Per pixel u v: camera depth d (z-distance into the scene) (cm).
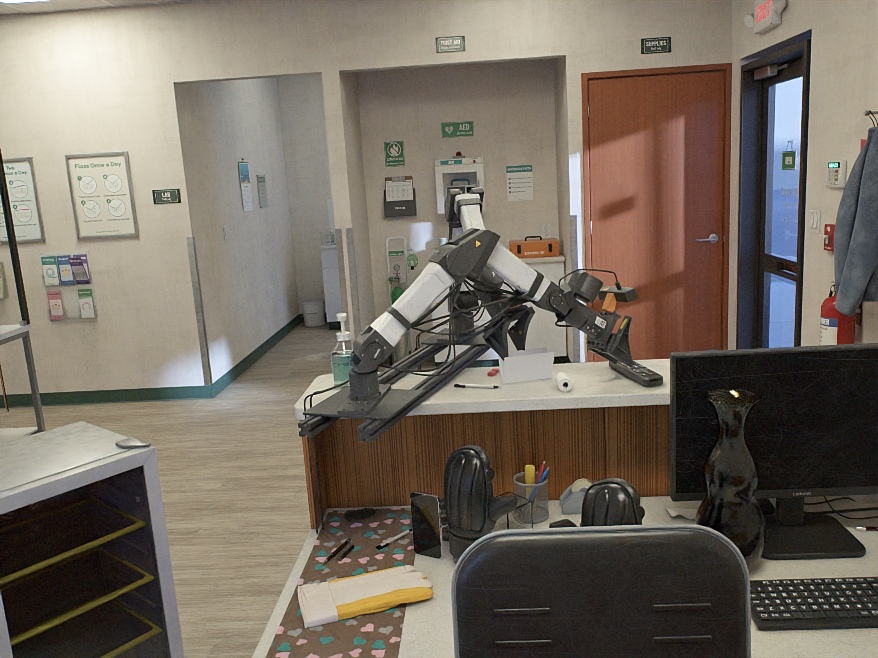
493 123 604.4
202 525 357.5
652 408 184.3
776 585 142.3
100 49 526.5
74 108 535.4
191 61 525.4
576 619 112.9
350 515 184.0
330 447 190.1
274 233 772.2
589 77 513.9
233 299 634.4
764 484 159.9
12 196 549.5
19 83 533.7
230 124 649.3
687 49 509.2
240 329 648.8
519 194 614.3
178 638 223.1
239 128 673.8
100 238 551.8
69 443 219.7
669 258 537.4
